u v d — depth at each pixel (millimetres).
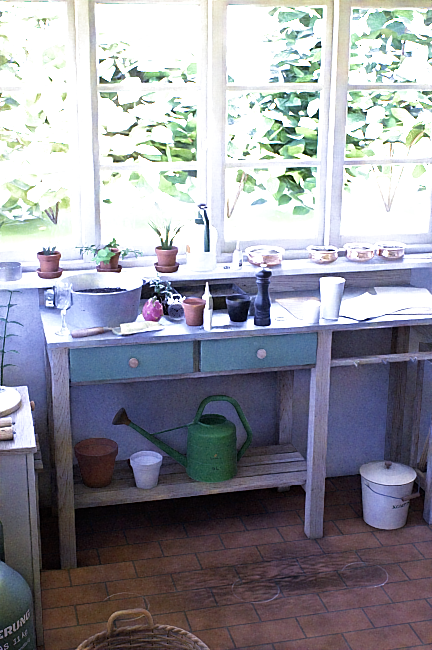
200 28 3471
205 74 3523
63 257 3591
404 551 3445
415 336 3930
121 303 3177
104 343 3085
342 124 3653
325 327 3263
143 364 3153
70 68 3400
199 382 3752
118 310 3181
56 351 3076
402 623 3019
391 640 2933
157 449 3791
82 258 3609
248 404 3833
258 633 2962
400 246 3791
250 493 3874
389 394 3925
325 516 3693
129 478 3524
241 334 3194
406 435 4059
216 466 3465
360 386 3935
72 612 3062
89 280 3405
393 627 2998
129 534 3546
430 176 3869
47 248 3570
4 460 2584
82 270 3555
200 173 3626
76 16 3306
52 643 2904
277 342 3250
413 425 3926
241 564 3350
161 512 3712
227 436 3455
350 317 3329
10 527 2645
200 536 3536
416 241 3932
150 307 3191
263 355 3221
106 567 3324
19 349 3535
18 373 3561
